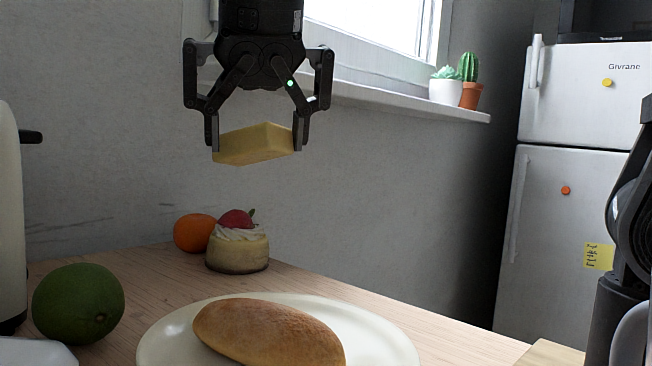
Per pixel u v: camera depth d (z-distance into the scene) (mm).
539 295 1395
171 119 654
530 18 1913
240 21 367
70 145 549
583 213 1309
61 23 521
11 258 326
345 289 503
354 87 738
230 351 306
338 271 1037
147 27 605
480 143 1632
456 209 1537
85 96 555
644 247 226
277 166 837
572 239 1330
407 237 1282
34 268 483
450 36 1327
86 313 309
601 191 1277
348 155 1006
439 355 365
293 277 530
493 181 1801
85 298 310
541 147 1377
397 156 1176
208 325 320
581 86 1298
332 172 969
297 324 310
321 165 937
